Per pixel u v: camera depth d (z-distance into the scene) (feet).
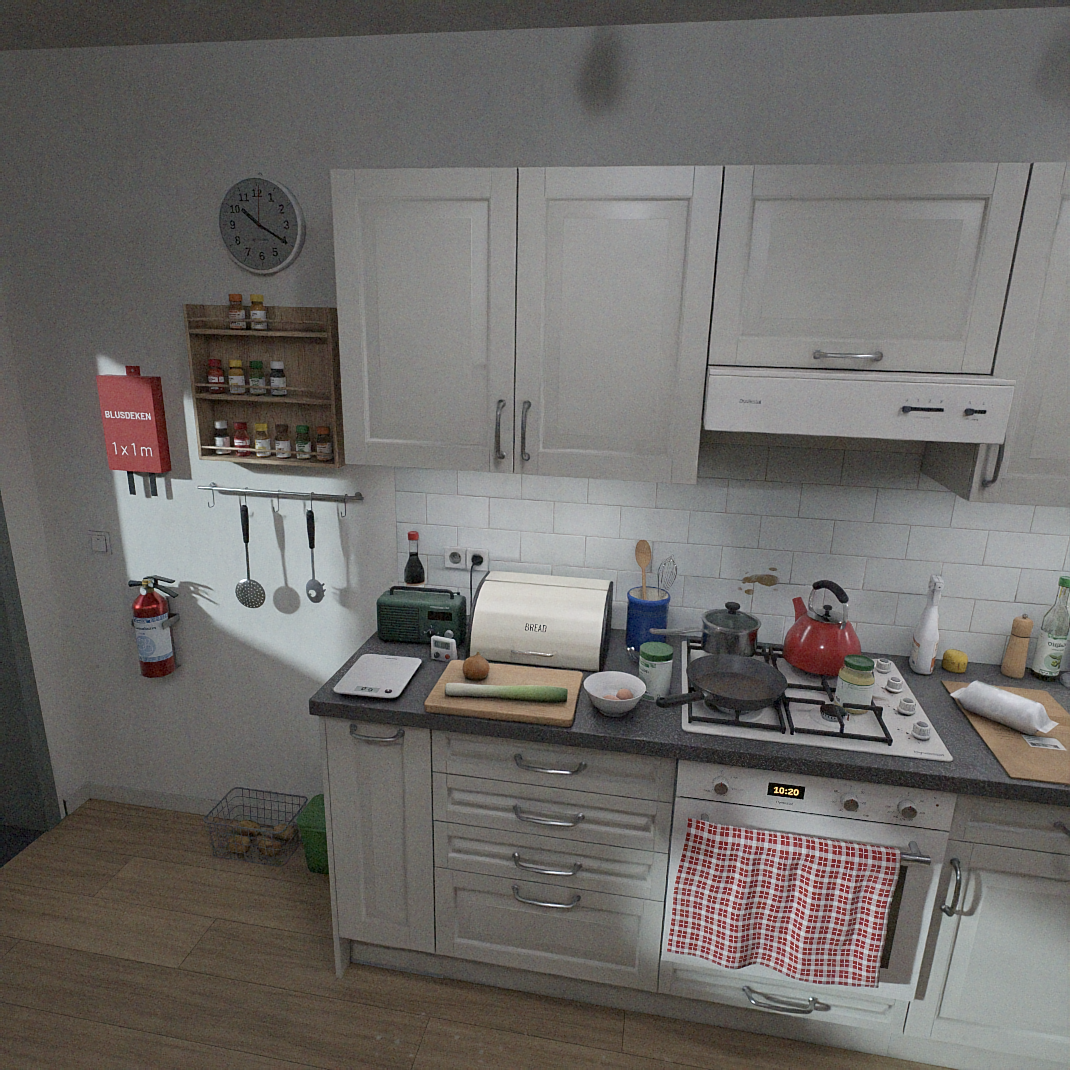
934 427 5.028
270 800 8.909
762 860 5.467
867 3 5.559
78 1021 6.506
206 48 6.720
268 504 7.875
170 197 7.156
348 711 5.972
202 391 7.461
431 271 5.772
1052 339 5.139
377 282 5.872
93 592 8.599
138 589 8.474
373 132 6.658
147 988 6.837
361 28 6.291
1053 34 5.589
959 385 4.931
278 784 8.880
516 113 6.404
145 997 6.747
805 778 5.468
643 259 5.471
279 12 5.995
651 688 6.086
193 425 7.780
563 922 6.328
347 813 6.421
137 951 7.226
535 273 5.632
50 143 7.225
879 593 6.969
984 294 5.132
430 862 6.404
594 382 5.780
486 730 5.788
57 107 7.115
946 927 5.682
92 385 7.865
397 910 6.633
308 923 7.605
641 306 5.563
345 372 6.119
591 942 6.333
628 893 6.123
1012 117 5.776
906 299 5.231
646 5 5.690
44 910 7.688
